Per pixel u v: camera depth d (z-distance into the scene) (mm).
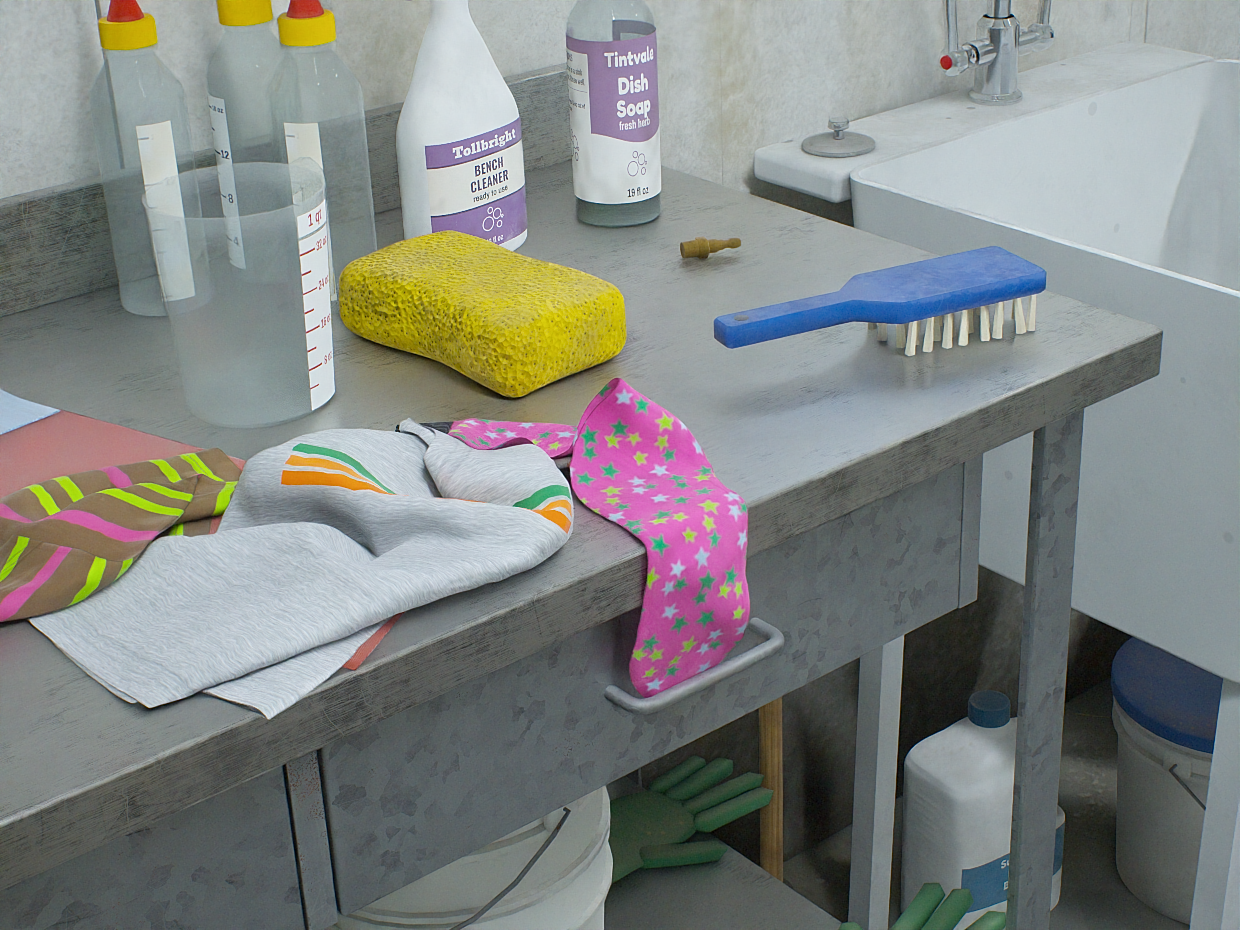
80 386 1292
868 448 1162
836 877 2233
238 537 1033
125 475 1131
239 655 950
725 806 1855
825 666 1239
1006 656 2411
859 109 1942
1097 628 2522
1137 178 2033
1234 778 1653
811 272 1429
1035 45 1958
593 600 1049
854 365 1273
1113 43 2163
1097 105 1961
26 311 1420
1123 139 2002
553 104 1663
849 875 2236
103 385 1292
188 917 979
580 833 1403
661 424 1136
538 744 1098
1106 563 1672
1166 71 2025
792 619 1204
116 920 951
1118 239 2040
